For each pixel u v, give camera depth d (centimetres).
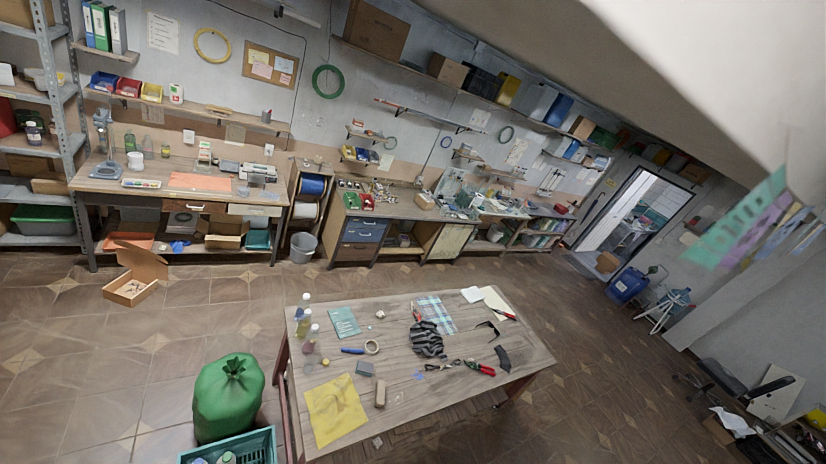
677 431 324.6
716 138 39.9
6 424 149.2
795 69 29.6
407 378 170.4
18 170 207.3
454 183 385.8
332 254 307.9
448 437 226.5
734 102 28.4
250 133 264.8
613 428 294.2
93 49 179.7
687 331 458.9
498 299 265.2
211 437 156.8
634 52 19.9
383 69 279.9
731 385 354.4
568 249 636.7
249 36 223.7
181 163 243.4
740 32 22.0
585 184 568.3
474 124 365.6
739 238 59.4
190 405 183.0
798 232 377.5
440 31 280.8
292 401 188.2
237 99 245.0
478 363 196.5
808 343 373.7
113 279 226.1
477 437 235.1
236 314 240.9
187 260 263.6
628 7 16.2
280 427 191.4
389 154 340.2
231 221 271.3
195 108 225.4
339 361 163.1
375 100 281.7
